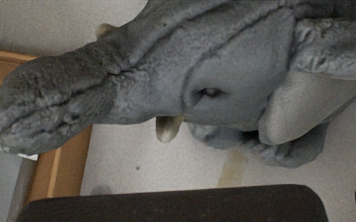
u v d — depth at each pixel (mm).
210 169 595
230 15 379
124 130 607
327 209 579
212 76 388
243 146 554
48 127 348
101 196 79
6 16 628
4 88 347
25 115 342
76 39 617
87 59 378
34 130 344
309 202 76
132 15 611
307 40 388
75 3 619
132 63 395
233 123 432
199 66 386
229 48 381
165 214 76
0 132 349
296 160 533
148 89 396
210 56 384
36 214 77
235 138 566
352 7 456
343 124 581
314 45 387
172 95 398
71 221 75
